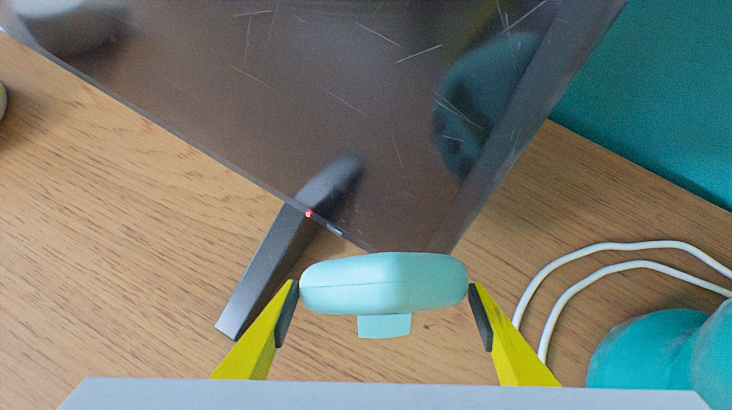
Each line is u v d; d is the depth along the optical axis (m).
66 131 0.363
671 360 0.268
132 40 0.234
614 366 0.289
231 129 0.254
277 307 0.150
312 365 0.304
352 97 0.173
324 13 0.147
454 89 0.142
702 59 0.325
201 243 0.333
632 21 0.330
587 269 0.350
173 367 0.296
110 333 0.302
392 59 0.146
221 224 0.341
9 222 0.328
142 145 0.363
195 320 0.310
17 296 0.307
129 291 0.314
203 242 0.334
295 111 0.202
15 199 0.336
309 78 0.178
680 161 0.397
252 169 0.283
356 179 0.221
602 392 0.083
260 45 0.178
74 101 0.375
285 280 0.327
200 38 0.198
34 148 0.354
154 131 0.370
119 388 0.085
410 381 0.305
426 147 0.172
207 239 0.335
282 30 0.164
